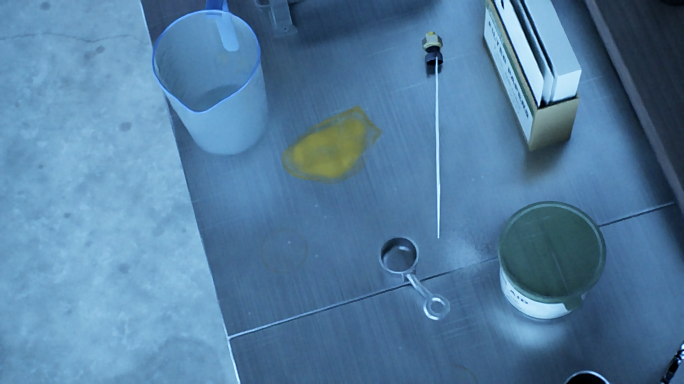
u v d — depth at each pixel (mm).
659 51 1077
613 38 1087
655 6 1098
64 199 2625
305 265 1572
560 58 1459
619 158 1600
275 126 1665
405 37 1709
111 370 2447
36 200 2630
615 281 1526
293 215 1604
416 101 1663
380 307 1538
